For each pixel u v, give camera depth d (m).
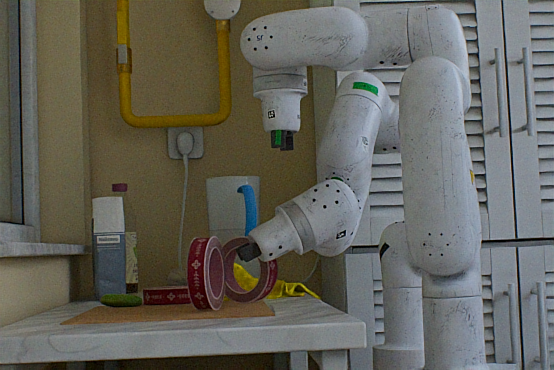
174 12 2.213
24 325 1.218
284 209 1.345
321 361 1.084
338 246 1.392
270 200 2.194
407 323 1.554
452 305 1.232
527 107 1.768
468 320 1.232
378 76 1.806
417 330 1.554
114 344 1.052
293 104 1.335
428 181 1.152
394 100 1.808
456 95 1.161
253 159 2.199
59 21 2.077
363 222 1.780
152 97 2.196
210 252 1.318
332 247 1.390
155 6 2.211
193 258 1.299
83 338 1.050
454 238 1.147
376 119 1.450
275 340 1.061
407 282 1.558
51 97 2.065
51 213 2.048
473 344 1.233
